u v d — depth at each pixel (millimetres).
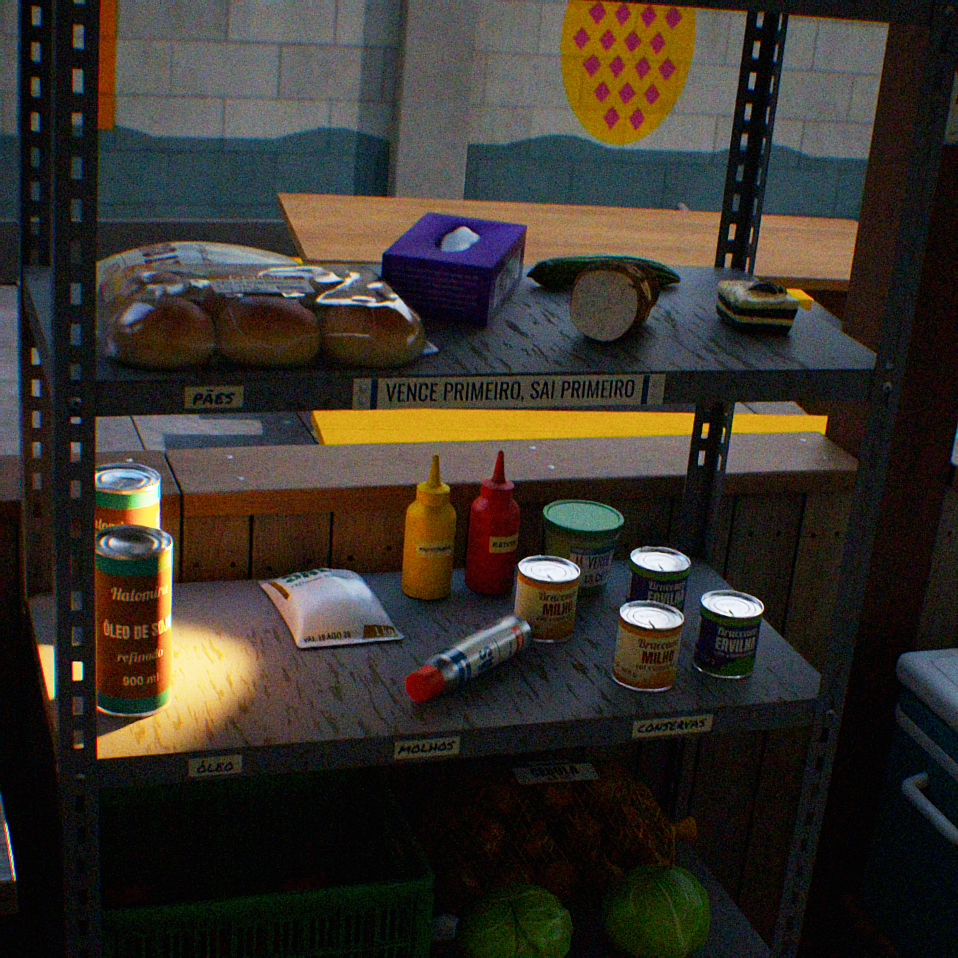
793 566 2619
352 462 2379
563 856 2435
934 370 2546
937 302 2501
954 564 2717
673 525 2515
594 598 2313
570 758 2424
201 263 1931
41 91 1931
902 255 1907
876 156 2504
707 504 2449
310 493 2284
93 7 1523
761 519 2562
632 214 5087
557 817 2353
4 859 1674
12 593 2220
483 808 2407
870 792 2834
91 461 1692
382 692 2022
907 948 2579
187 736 1887
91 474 1697
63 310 1624
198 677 2009
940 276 2485
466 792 2376
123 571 1840
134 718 1909
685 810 2733
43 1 1893
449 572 2257
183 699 1959
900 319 1939
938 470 2621
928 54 1819
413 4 6552
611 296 1907
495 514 2246
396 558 2387
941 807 2478
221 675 2019
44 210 1986
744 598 2165
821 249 4935
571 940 2315
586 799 2377
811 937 2921
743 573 2590
